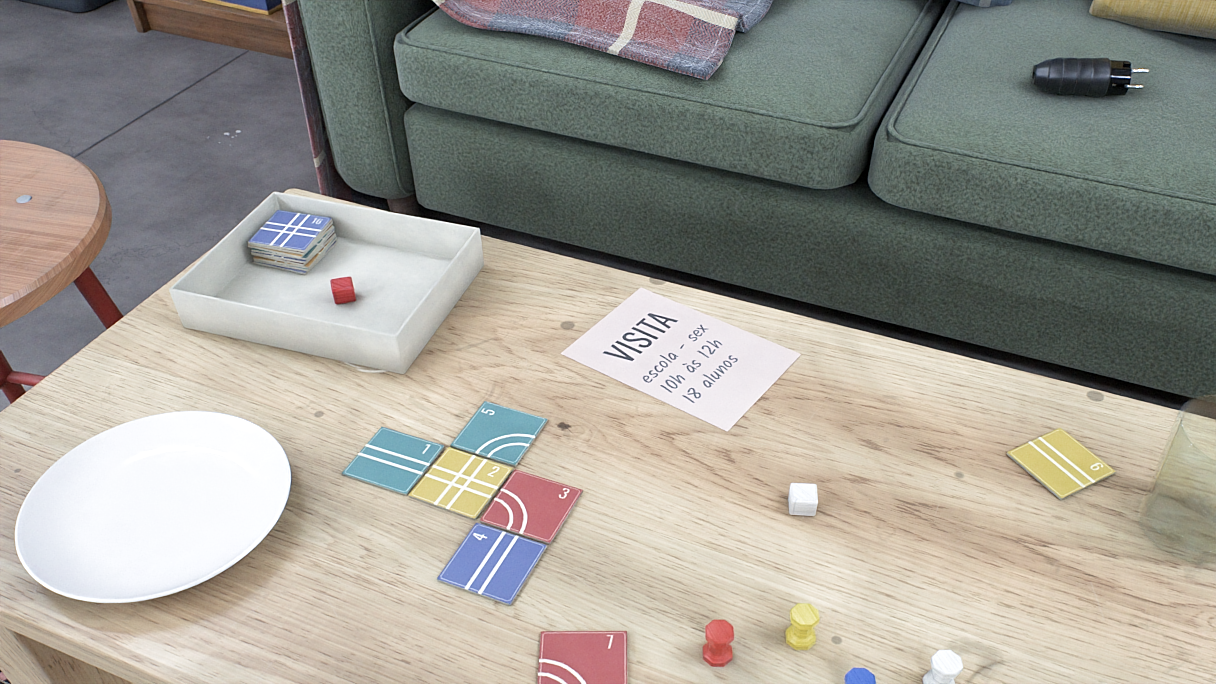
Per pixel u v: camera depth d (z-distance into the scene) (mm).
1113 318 1170
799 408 785
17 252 873
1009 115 1113
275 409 784
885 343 840
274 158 1851
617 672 616
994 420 775
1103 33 1237
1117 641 635
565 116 1247
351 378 809
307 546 689
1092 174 1060
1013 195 1089
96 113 1970
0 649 787
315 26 1321
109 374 812
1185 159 1051
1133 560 680
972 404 788
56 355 1462
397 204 1559
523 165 1362
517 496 717
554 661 622
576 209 1375
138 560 670
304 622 645
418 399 792
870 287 1272
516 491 720
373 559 681
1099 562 679
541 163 1348
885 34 1270
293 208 936
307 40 1359
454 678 616
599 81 1209
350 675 618
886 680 616
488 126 1358
